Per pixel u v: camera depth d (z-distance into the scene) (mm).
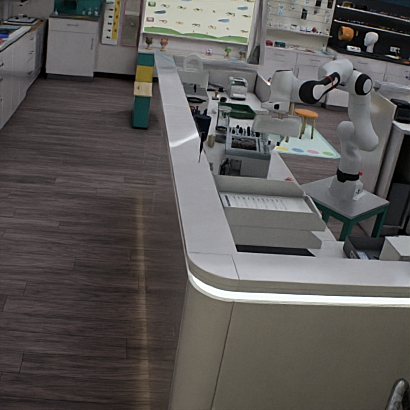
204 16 7524
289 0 7567
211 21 7567
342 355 1431
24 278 3044
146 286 2857
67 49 7161
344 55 7535
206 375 1411
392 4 7722
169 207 1977
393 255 1509
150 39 7429
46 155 4777
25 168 4455
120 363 2539
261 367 1415
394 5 7731
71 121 5747
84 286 3069
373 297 1346
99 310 2889
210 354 1380
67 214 3826
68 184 4285
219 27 7618
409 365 1485
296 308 1339
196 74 3469
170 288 1753
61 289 3007
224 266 1308
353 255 1840
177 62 3907
